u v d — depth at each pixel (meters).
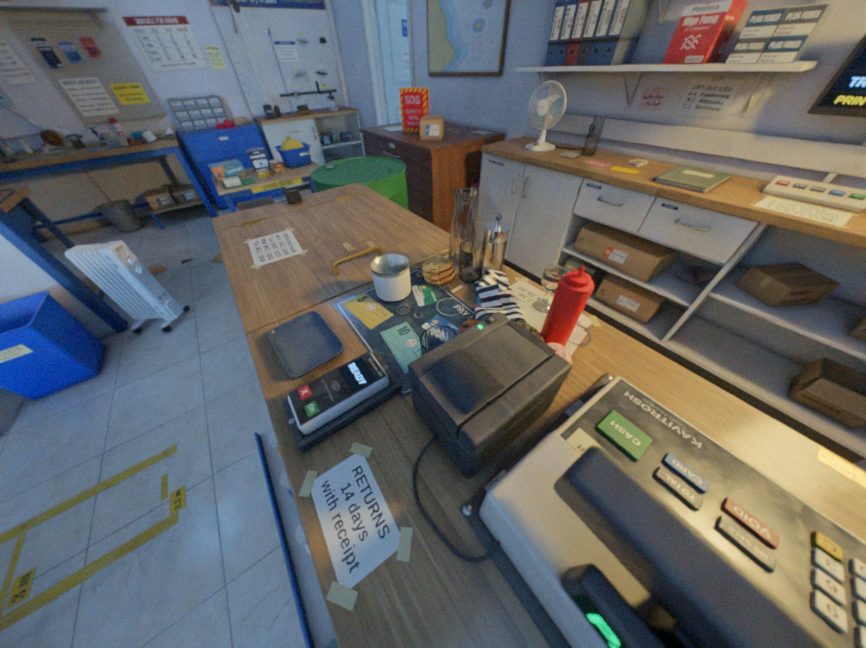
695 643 0.184
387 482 0.400
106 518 1.151
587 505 0.190
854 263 1.180
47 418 1.502
